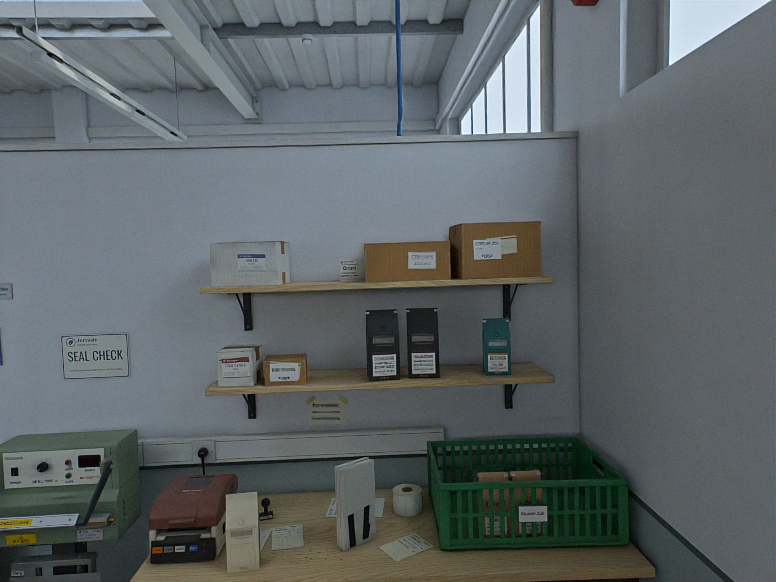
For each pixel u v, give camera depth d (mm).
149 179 2083
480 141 2108
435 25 4391
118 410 2133
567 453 2070
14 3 4184
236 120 5937
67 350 2110
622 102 1746
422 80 5769
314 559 1677
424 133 5999
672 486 1532
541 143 2114
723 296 1283
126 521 1924
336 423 2158
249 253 1876
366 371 2079
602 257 1924
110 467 1791
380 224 2117
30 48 4754
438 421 2170
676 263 1469
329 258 2119
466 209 2122
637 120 1654
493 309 2149
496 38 3460
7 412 2122
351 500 1719
